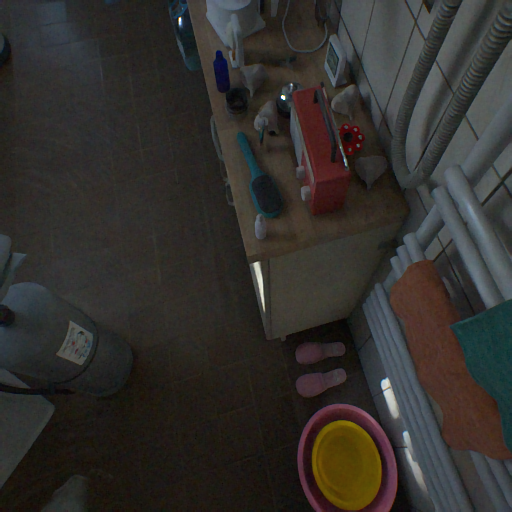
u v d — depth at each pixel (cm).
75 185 192.2
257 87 99.5
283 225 85.5
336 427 137.7
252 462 142.3
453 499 78.1
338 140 77.4
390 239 96.1
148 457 144.7
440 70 66.8
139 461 144.5
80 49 227.0
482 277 52.2
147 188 190.0
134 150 198.9
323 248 90.0
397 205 85.9
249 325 161.2
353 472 139.0
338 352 153.7
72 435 149.1
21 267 176.7
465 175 53.2
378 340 98.8
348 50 101.8
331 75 99.5
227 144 94.7
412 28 72.3
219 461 143.0
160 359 157.9
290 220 85.9
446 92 66.2
